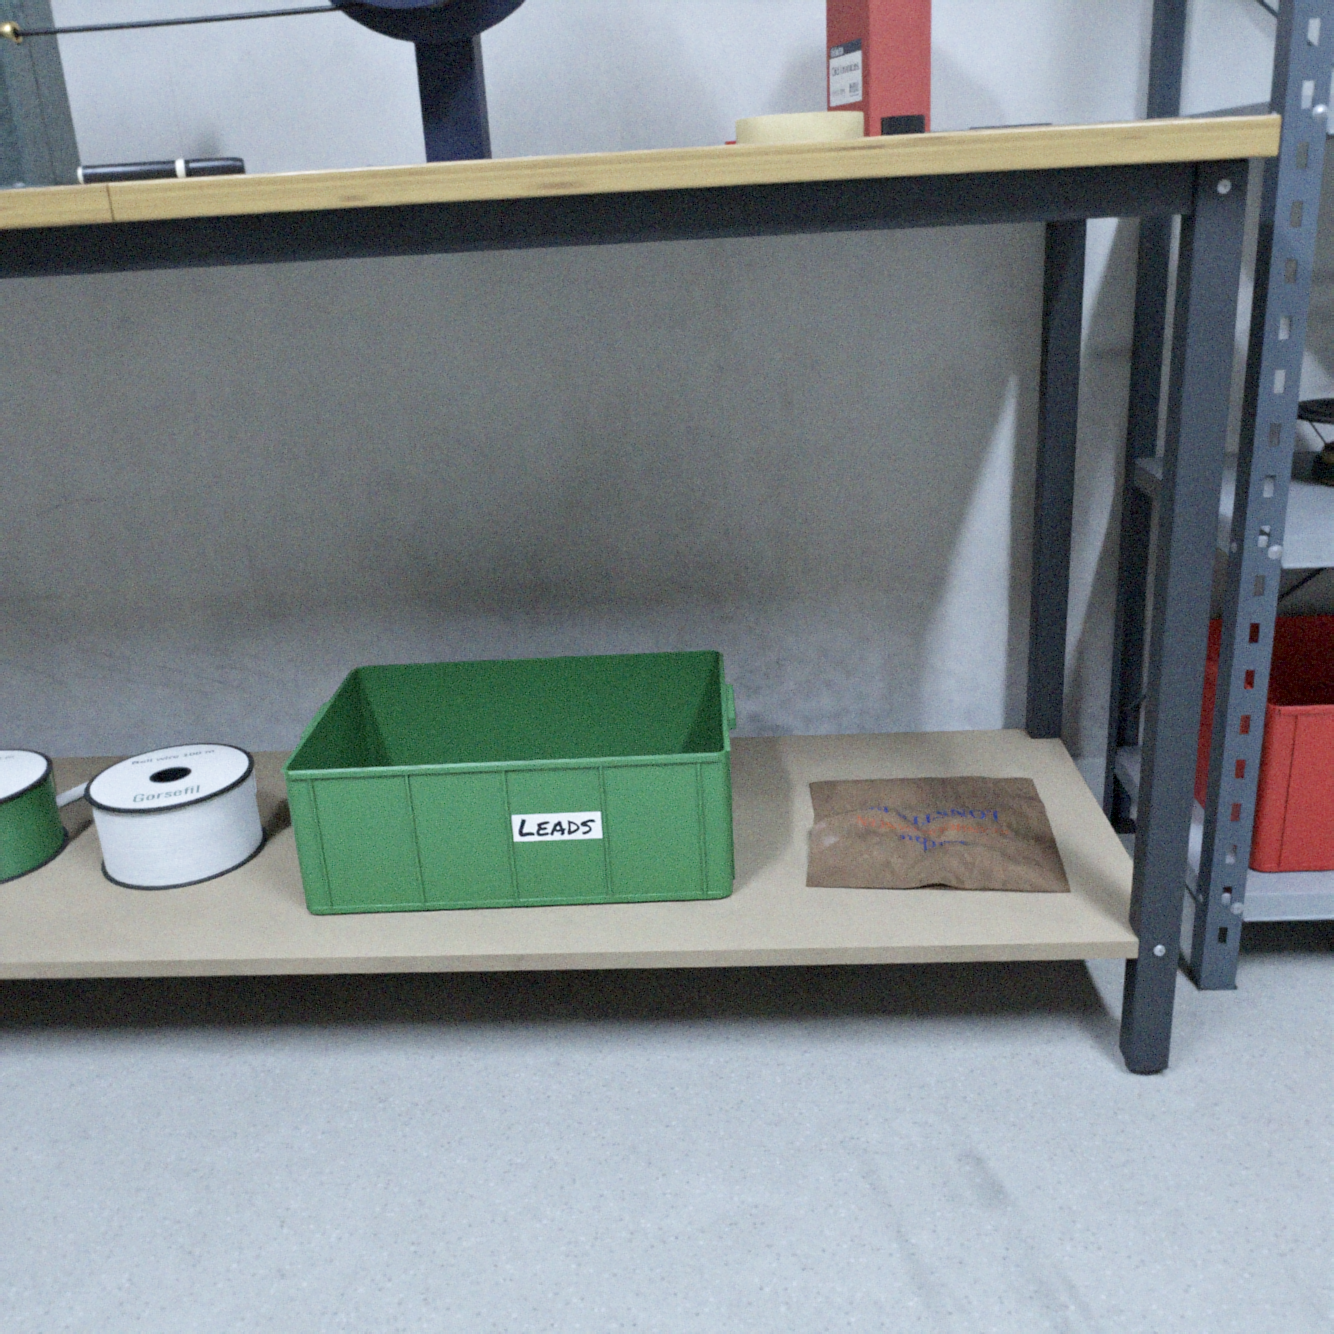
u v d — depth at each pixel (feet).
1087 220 5.208
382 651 5.986
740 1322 3.469
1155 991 4.203
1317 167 3.798
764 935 4.301
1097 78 5.030
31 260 3.611
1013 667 5.866
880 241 5.274
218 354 5.558
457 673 5.368
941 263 5.292
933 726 5.982
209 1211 3.964
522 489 5.696
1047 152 3.277
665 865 4.486
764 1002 4.842
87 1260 3.798
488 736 5.461
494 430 5.613
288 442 5.674
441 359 5.521
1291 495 4.688
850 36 4.507
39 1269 3.773
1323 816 4.669
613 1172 4.035
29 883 4.915
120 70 5.190
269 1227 3.888
